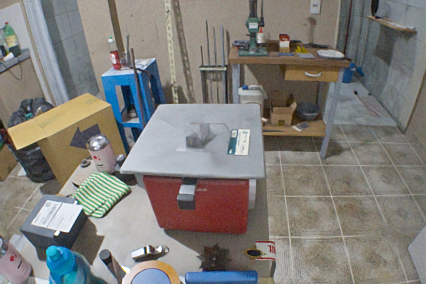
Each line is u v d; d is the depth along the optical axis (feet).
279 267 4.056
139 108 5.468
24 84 6.285
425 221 4.351
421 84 5.956
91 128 4.735
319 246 4.307
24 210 5.295
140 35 6.255
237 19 5.779
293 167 6.160
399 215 4.603
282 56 4.969
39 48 6.282
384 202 4.951
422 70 5.805
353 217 4.745
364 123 7.651
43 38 6.233
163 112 1.892
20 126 4.427
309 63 4.810
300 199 5.297
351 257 4.023
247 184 1.416
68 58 8.634
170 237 1.763
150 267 1.388
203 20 5.882
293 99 6.241
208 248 1.649
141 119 5.627
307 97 6.803
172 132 1.653
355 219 4.697
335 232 4.511
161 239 1.750
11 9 5.494
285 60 4.846
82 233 1.793
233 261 1.582
